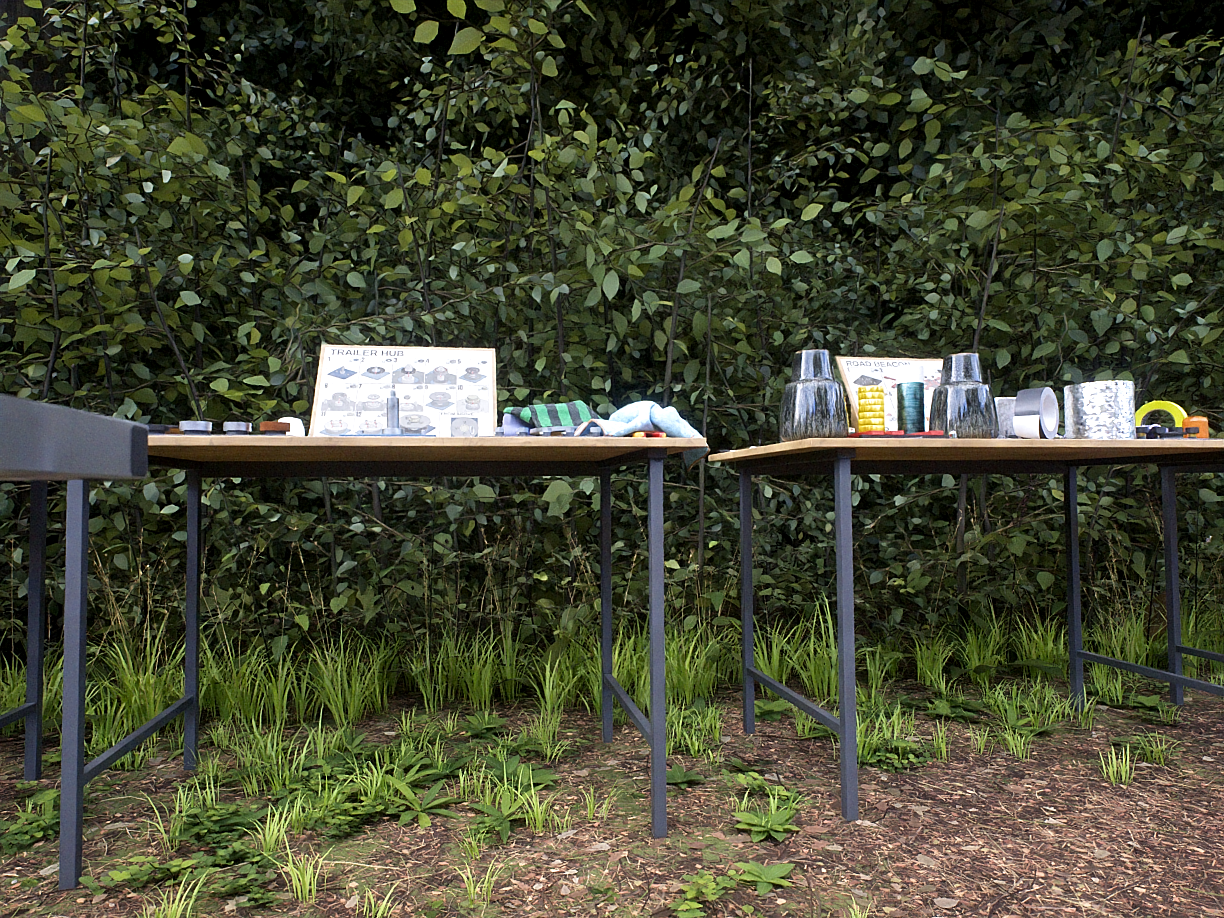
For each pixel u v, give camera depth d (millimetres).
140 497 2496
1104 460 2200
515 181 3266
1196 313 4025
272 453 1594
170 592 2438
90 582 2231
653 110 5845
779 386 2592
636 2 5779
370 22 5512
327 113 6383
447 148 6110
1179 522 3198
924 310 3195
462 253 3432
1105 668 2556
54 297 2477
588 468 2087
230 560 2465
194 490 1911
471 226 6419
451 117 3227
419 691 2616
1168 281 3988
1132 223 3521
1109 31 6459
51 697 2208
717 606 2459
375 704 2334
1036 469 2324
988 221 3195
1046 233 3356
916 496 2951
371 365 1998
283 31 5618
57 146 2394
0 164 3136
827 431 1641
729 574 2687
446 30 6627
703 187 2686
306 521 2479
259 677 2318
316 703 2407
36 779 1827
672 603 2607
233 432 1403
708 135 6319
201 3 6866
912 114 5197
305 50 6081
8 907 1256
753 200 5949
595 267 2766
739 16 4842
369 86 6242
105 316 2500
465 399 1980
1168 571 2399
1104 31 6493
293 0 6027
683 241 2691
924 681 2691
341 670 2370
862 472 2225
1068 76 5423
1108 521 3070
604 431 1545
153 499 2358
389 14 6180
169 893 1294
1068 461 2332
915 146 5219
